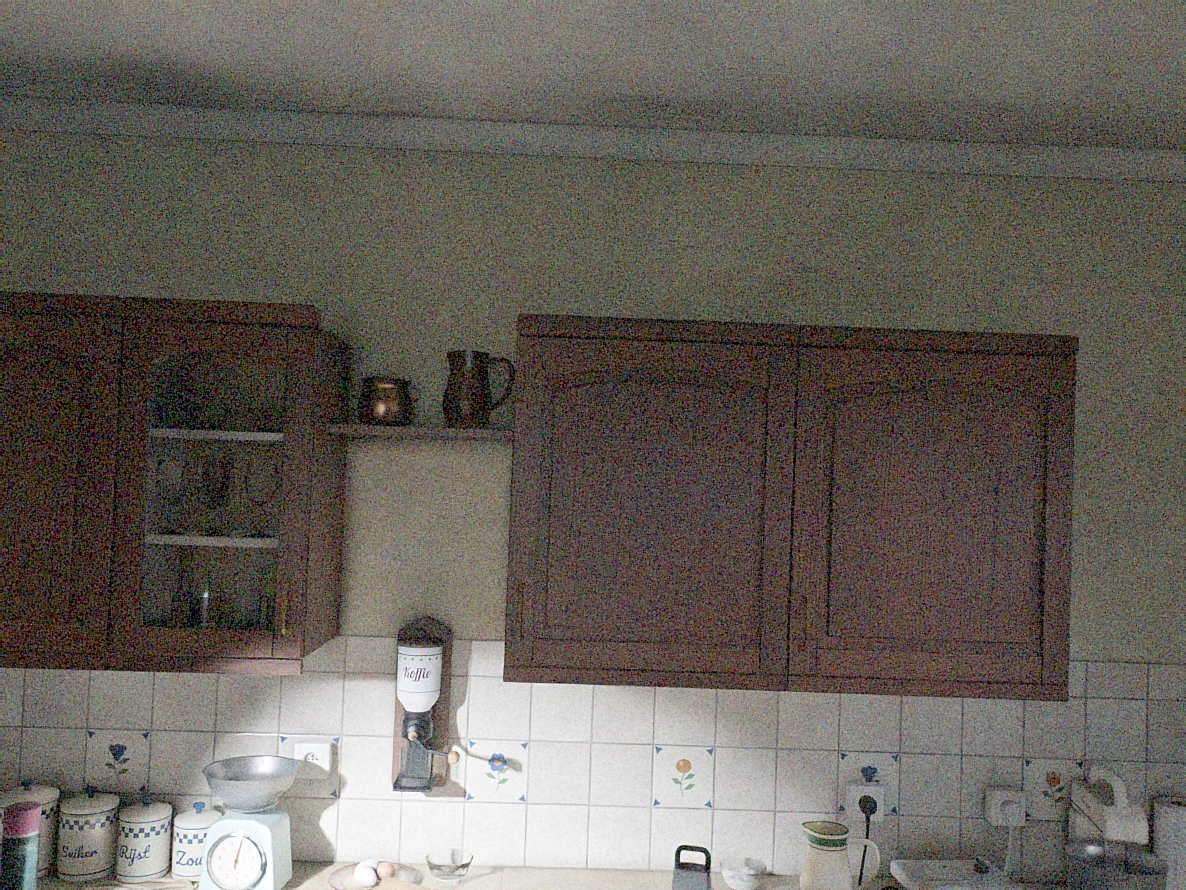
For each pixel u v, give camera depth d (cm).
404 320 255.7
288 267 255.3
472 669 253.6
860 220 259.2
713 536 222.5
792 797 254.8
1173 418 260.0
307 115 251.5
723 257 258.1
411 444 255.0
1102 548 258.7
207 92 241.2
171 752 251.3
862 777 255.3
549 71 220.2
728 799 254.4
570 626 221.3
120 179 254.8
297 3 192.9
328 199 256.0
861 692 222.6
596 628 221.7
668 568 222.0
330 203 256.0
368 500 254.4
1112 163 258.3
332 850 251.7
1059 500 224.3
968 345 223.4
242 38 209.8
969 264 259.6
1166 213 261.2
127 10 199.2
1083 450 259.2
